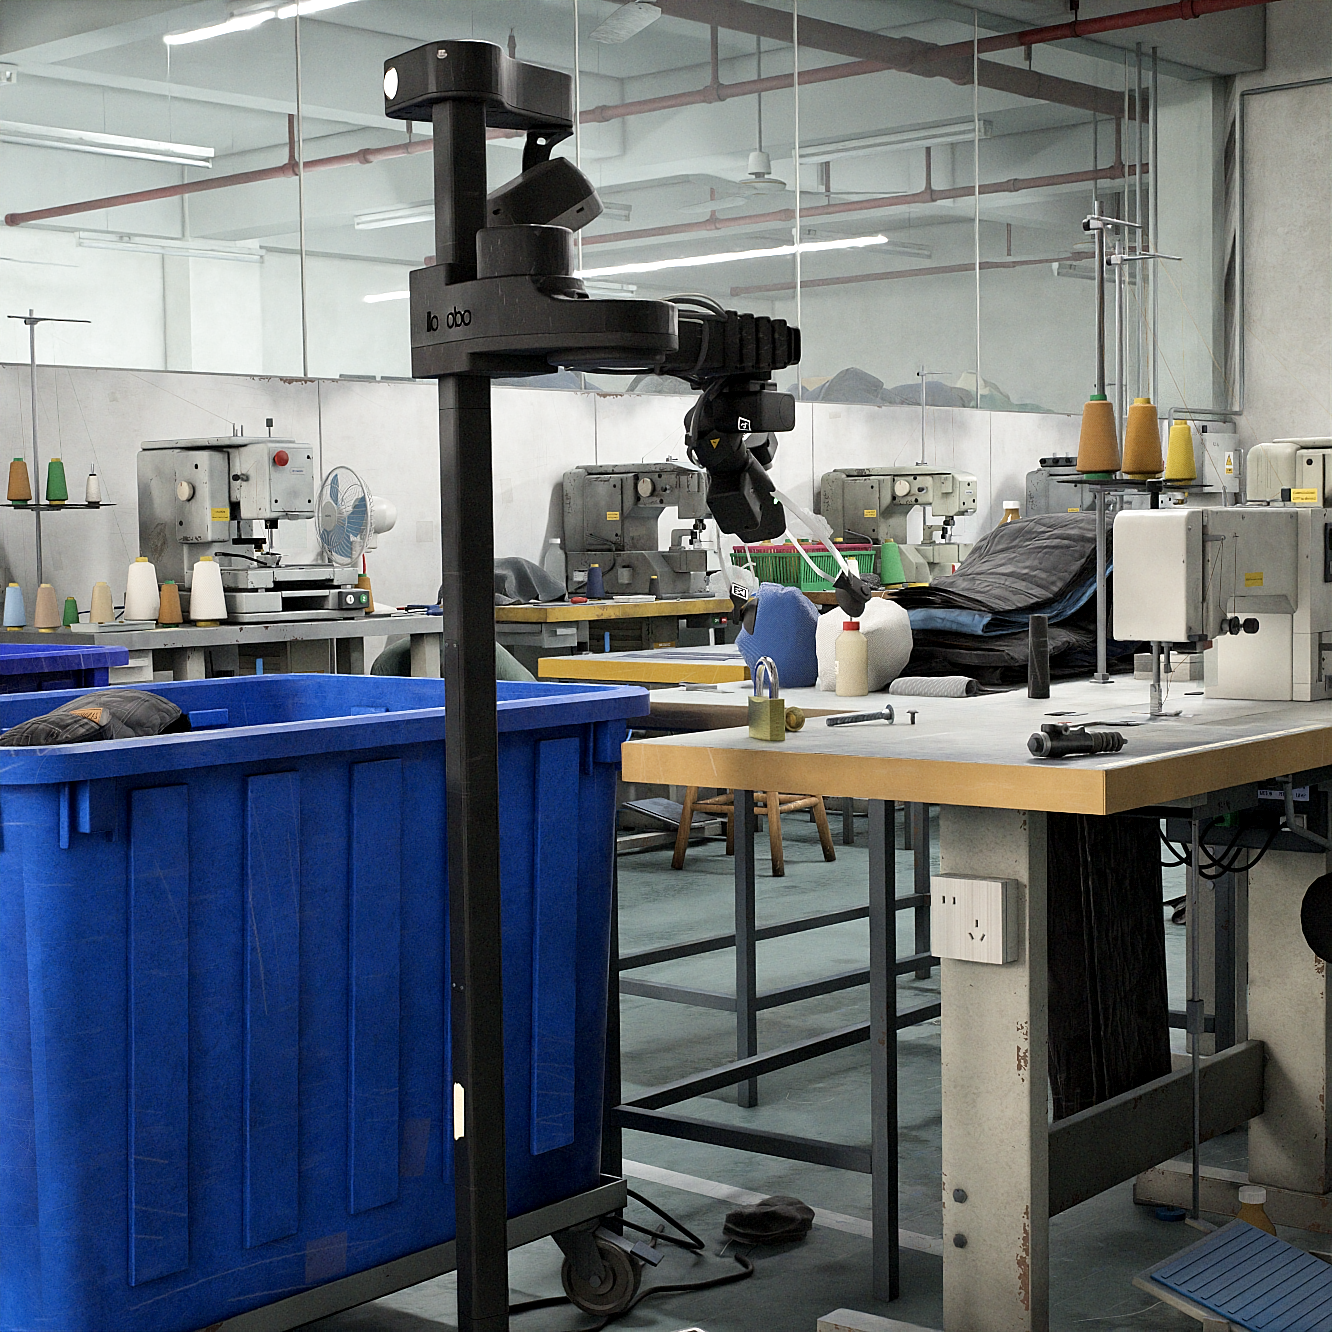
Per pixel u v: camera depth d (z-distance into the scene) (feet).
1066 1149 8.985
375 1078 8.471
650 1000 15.983
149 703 8.912
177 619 18.310
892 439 28.883
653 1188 11.432
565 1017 9.279
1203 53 33.358
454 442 6.852
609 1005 10.551
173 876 7.675
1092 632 11.478
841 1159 9.804
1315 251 34.219
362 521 20.256
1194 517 8.525
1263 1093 10.410
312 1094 8.273
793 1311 9.611
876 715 8.451
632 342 6.488
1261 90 34.475
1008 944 8.113
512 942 9.047
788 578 25.772
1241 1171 11.573
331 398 22.288
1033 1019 8.185
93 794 7.326
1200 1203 10.639
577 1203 9.420
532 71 7.098
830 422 27.961
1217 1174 10.644
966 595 10.912
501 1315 7.048
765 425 7.335
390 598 22.912
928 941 16.615
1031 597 11.122
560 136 7.336
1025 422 31.043
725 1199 11.222
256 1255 8.117
